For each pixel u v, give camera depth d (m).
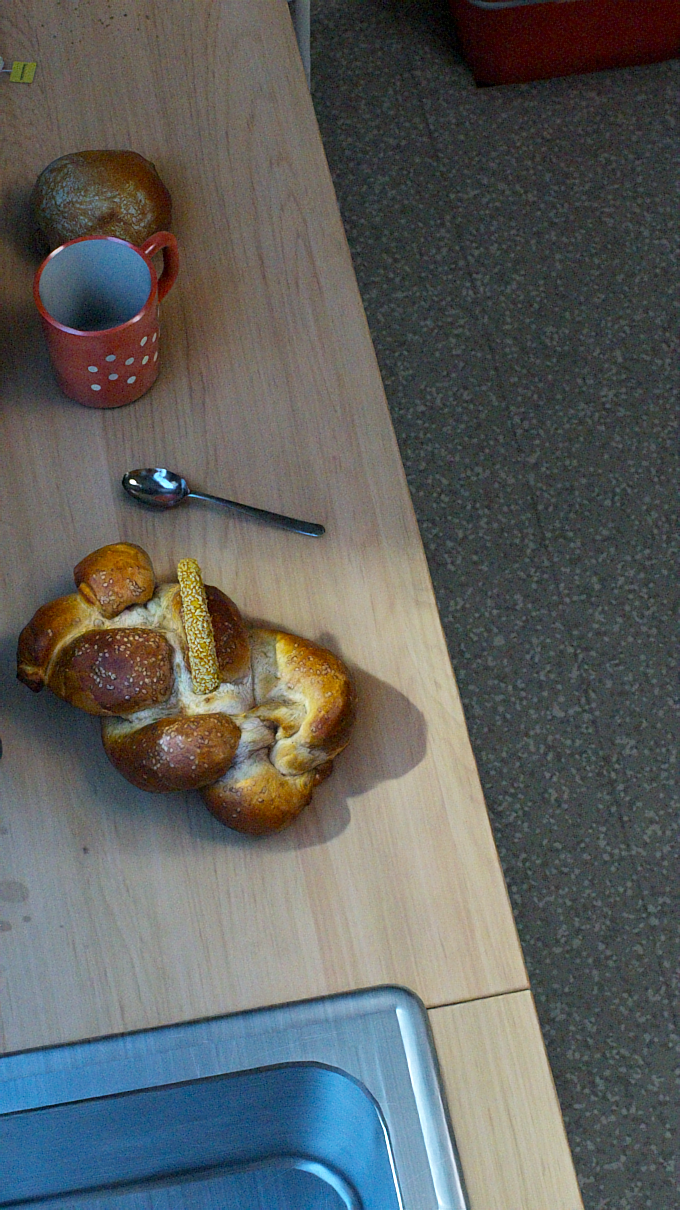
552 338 2.612
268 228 1.554
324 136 2.756
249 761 1.310
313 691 1.322
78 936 1.304
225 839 1.334
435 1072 1.263
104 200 1.491
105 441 1.468
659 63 2.821
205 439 1.469
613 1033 2.209
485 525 2.489
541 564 2.466
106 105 1.607
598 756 2.355
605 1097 2.177
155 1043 1.269
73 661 1.322
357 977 1.293
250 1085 1.281
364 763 1.359
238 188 1.571
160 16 1.650
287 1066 1.267
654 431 2.551
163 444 1.467
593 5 2.672
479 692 2.390
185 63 1.627
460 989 1.290
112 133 1.595
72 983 1.290
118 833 1.335
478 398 2.570
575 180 2.727
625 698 2.388
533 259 2.667
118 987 1.289
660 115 2.779
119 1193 1.397
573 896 2.279
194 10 1.653
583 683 2.396
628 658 2.411
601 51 2.767
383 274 2.654
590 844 2.307
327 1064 1.266
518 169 2.734
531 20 2.675
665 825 2.317
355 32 2.841
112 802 1.345
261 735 1.312
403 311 2.629
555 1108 1.256
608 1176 2.139
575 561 2.468
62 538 1.433
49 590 1.414
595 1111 2.171
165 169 1.579
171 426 1.474
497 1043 1.275
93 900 1.315
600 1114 2.169
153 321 1.427
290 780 1.319
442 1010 1.284
